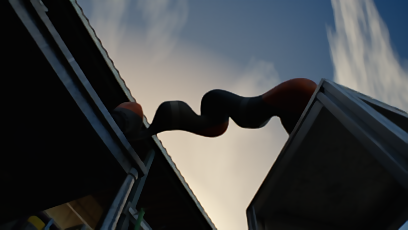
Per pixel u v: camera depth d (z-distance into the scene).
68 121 0.611
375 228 0.601
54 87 0.572
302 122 0.495
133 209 1.757
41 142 0.641
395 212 0.563
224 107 1.066
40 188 0.714
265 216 0.557
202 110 1.140
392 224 0.564
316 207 0.593
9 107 0.599
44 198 0.731
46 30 0.516
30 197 0.732
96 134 0.571
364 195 0.574
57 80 0.517
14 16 0.461
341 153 0.524
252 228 0.553
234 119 1.035
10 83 0.571
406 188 0.232
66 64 0.547
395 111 0.444
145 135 1.046
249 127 1.010
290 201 0.586
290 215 0.606
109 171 0.673
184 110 1.068
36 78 0.564
